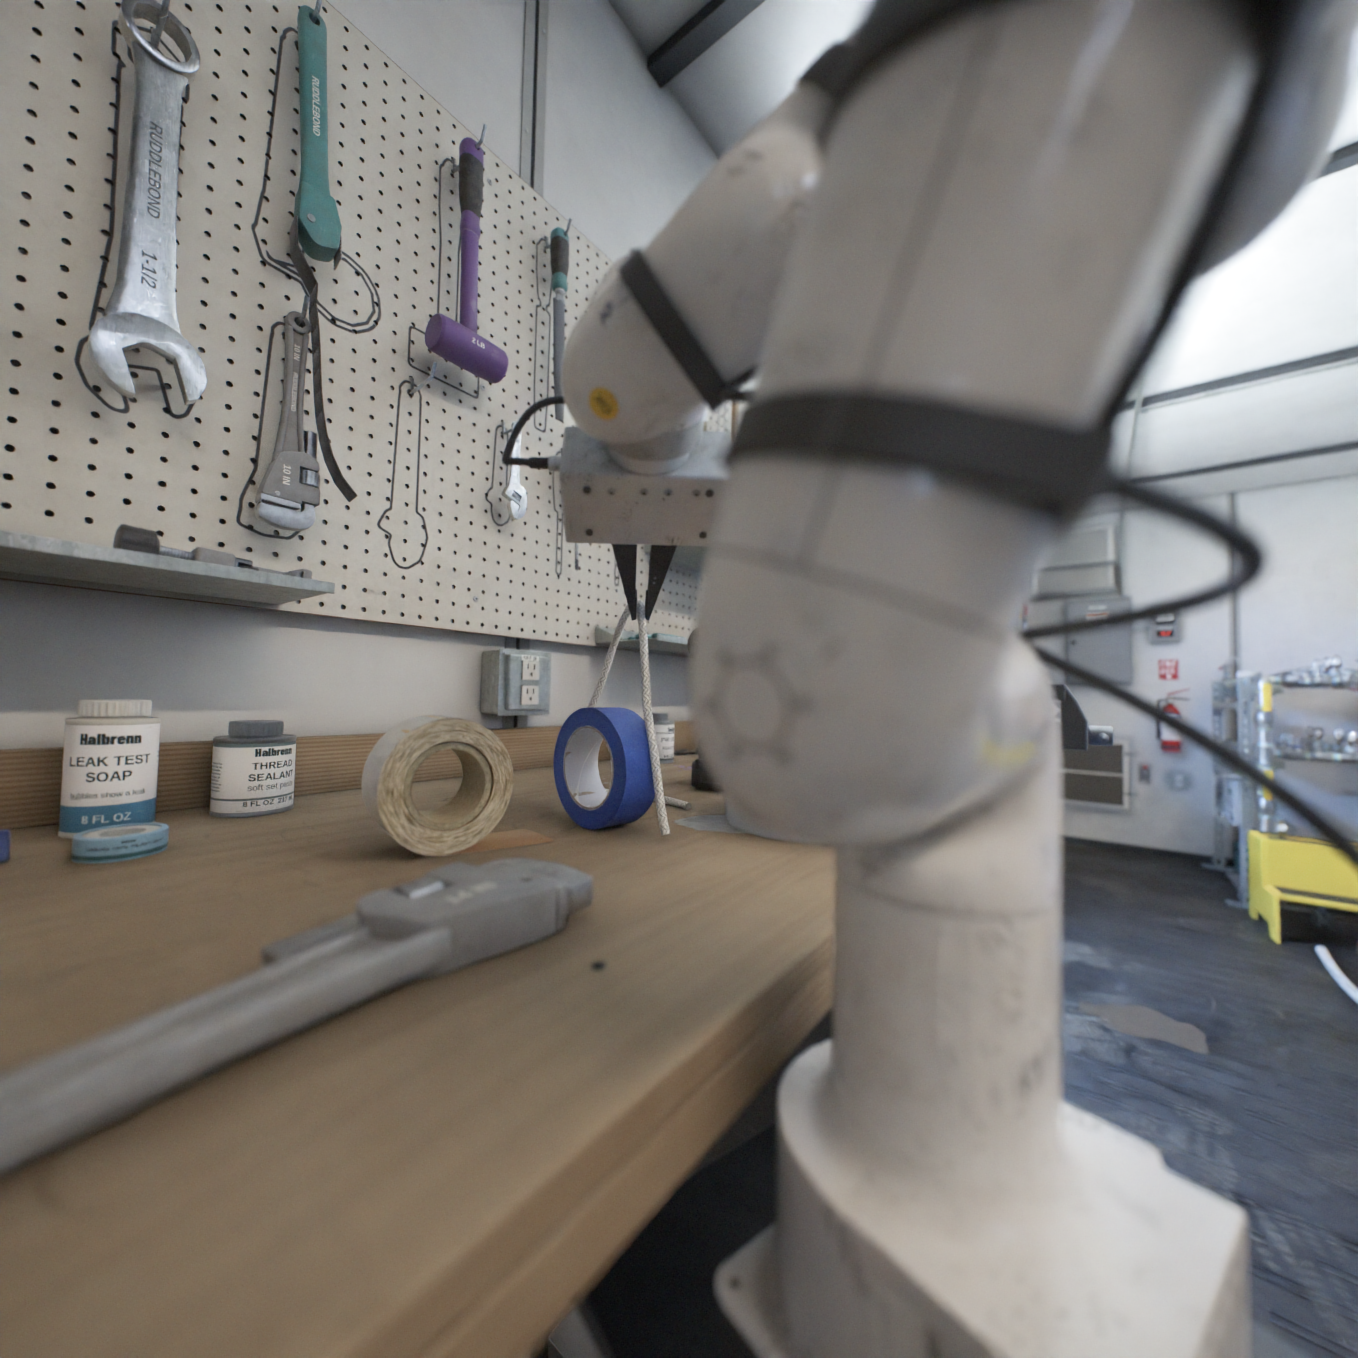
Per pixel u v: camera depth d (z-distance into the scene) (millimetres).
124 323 501
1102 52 90
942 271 102
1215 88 89
